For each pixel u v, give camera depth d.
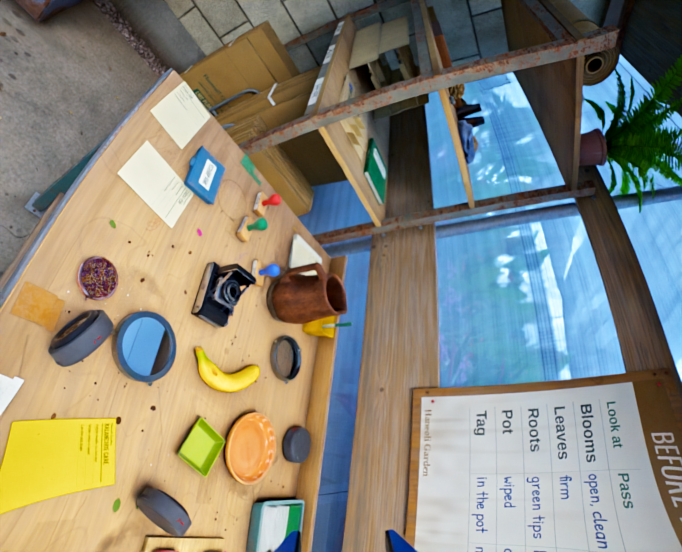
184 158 0.665
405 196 1.302
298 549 0.163
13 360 0.346
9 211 0.948
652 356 0.671
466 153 0.985
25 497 0.333
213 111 1.439
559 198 0.942
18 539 0.325
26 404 0.351
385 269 1.164
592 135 0.846
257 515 0.668
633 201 0.899
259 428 0.755
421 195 1.268
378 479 0.824
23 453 0.338
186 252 0.650
